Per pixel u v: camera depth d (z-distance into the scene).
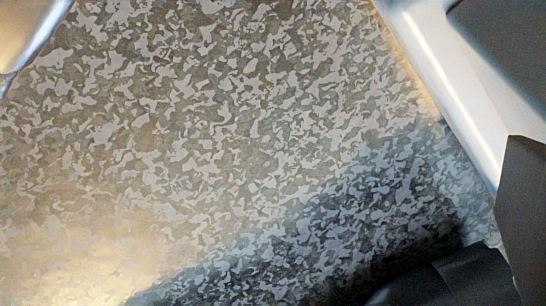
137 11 0.203
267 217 0.242
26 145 0.210
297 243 0.250
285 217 0.244
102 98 0.210
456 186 0.257
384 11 0.208
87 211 0.224
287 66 0.221
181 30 0.208
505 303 0.242
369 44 0.225
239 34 0.213
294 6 0.214
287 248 0.250
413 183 0.252
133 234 0.232
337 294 0.264
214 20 0.209
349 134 0.237
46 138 0.211
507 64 0.189
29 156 0.212
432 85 0.220
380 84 0.232
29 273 0.228
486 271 0.247
